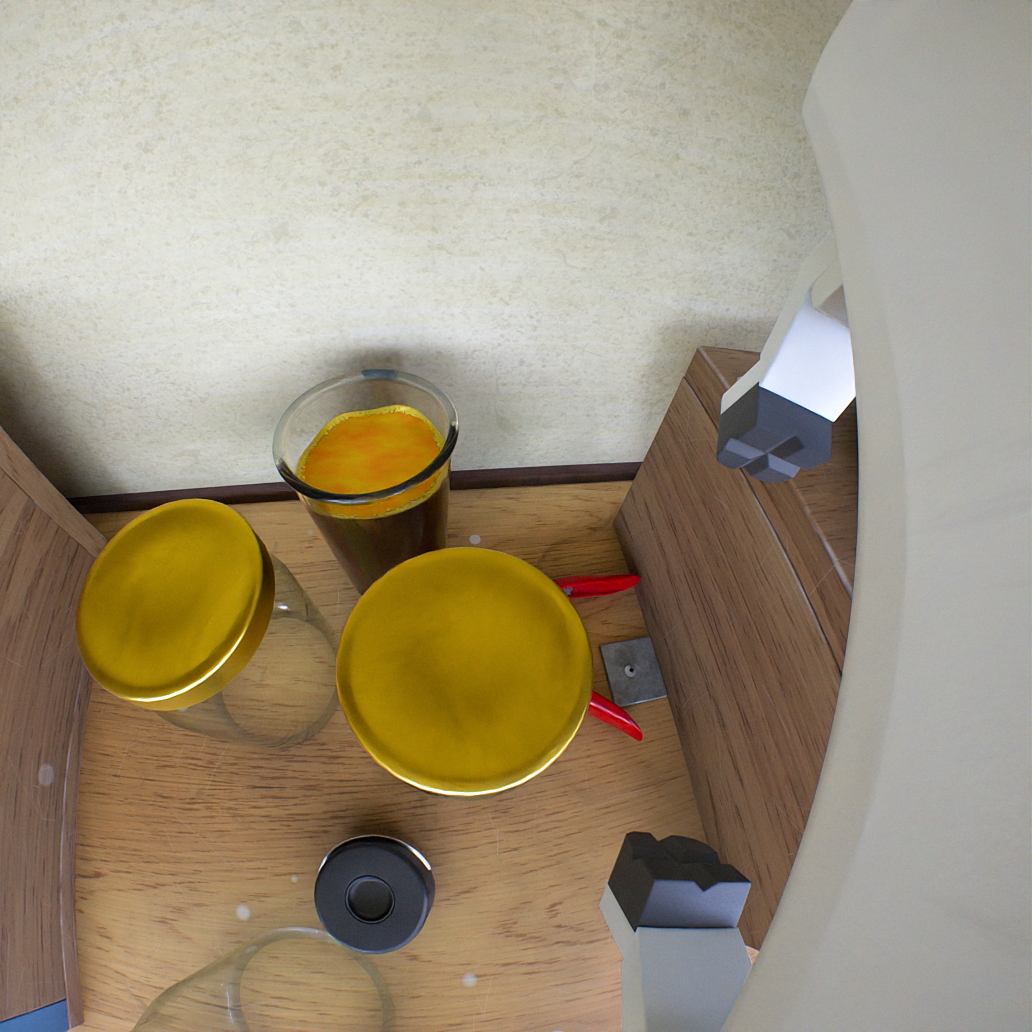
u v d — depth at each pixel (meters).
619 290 0.215
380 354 0.222
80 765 0.151
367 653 0.123
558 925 0.156
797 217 0.185
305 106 0.117
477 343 0.228
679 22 0.109
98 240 0.127
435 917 0.152
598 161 0.158
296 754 0.190
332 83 0.113
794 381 0.067
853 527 0.132
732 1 0.100
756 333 0.250
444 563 0.145
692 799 0.201
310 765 0.189
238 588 0.128
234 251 0.156
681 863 0.054
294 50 0.099
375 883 0.137
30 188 0.094
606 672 0.242
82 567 0.191
